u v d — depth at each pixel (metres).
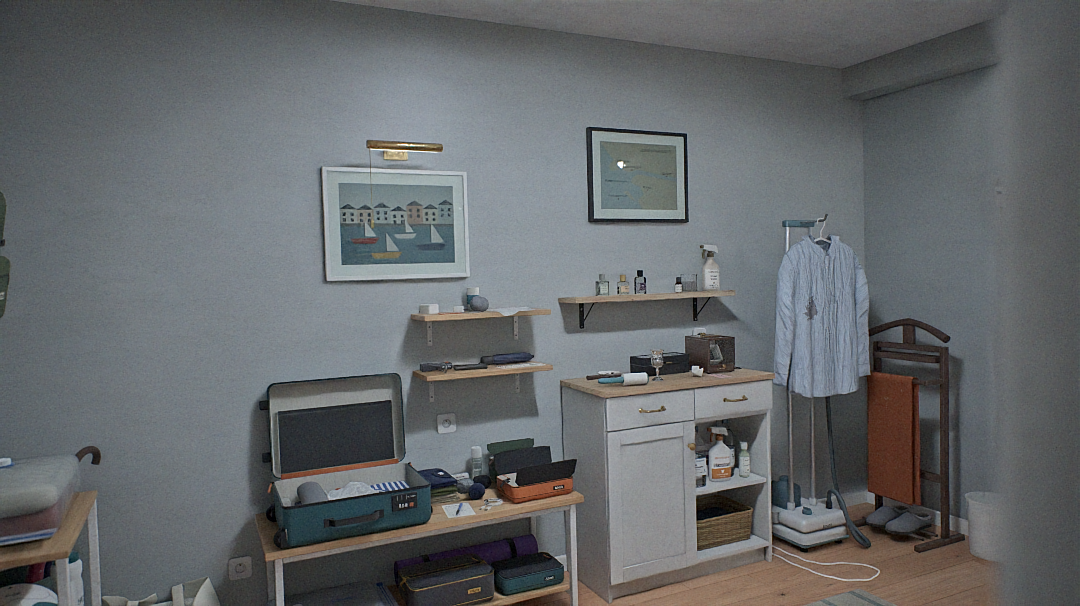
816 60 3.872
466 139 3.103
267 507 2.793
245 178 2.728
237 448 2.741
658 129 3.529
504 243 3.192
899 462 3.593
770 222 3.852
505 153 3.183
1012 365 0.256
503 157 3.180
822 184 4.008
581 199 3.354
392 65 2.958
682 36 3.407
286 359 2.809
